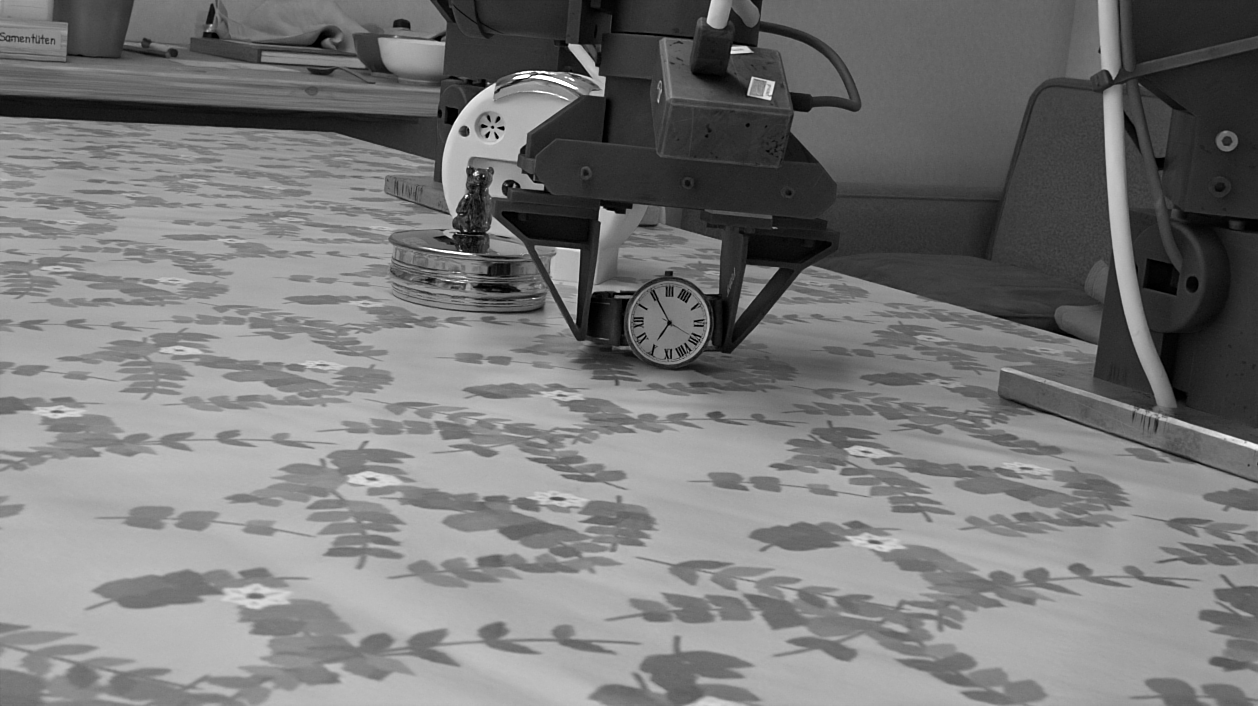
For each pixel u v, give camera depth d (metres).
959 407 0.689
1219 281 0.643
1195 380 0.660
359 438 0.558
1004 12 3.299
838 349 0.789
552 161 0.666
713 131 0.596
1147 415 0.648
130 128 1.520
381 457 0.538
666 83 0.597
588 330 0.724
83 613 0.388
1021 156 3.112
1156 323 0.659
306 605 0.406
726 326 0.717
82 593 0.400
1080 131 2.997
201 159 1.327
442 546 0.458
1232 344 0.644
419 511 0.486
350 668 0.371
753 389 0.687
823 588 0.452
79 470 0.495
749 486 0.544
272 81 1.900
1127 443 0.653
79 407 0.565
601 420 0.612
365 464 0.529
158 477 0.496
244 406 0.586
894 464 0.589
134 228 0.953
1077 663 0.414
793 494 0.540
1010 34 3.317
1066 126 3.027
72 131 1.448
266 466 0.517
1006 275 2.703
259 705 0.348
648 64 0.682
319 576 0.426
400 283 0.807
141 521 0.455
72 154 1.281
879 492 0.551
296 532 0.458
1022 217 3.068
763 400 0.669
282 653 0.376
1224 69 0.633
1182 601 0.469
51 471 0.492
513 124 0.904
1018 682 0.398
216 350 0.668
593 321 0.719
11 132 1.395
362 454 0.540
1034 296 2.650
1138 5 0.635
